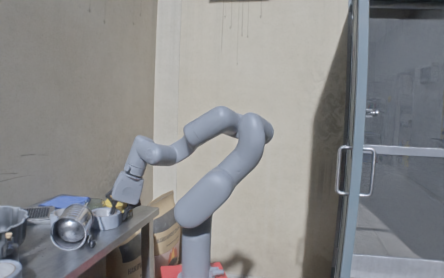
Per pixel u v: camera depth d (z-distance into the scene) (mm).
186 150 1132
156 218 2009
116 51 1886
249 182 2323
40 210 1152
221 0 2280
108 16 1772
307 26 2160
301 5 2158
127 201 1124
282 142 2252
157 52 2416
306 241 2258
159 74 2423
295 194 2255
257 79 2262
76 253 883
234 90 2304
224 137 2343
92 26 1635
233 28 2275
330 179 2193
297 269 2285
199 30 2332
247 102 2289
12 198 1182
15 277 666
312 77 2176
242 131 931
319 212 2224
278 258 2312
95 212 1127
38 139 1312
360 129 1237
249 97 2283
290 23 2184
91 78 1663
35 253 860
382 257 2260
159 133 2454
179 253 2487
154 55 2408
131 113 2116
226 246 2395
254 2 2229
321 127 2185
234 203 2359
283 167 2262
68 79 1483
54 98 1397
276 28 2208
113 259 1568
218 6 2288
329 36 2131
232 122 1017
